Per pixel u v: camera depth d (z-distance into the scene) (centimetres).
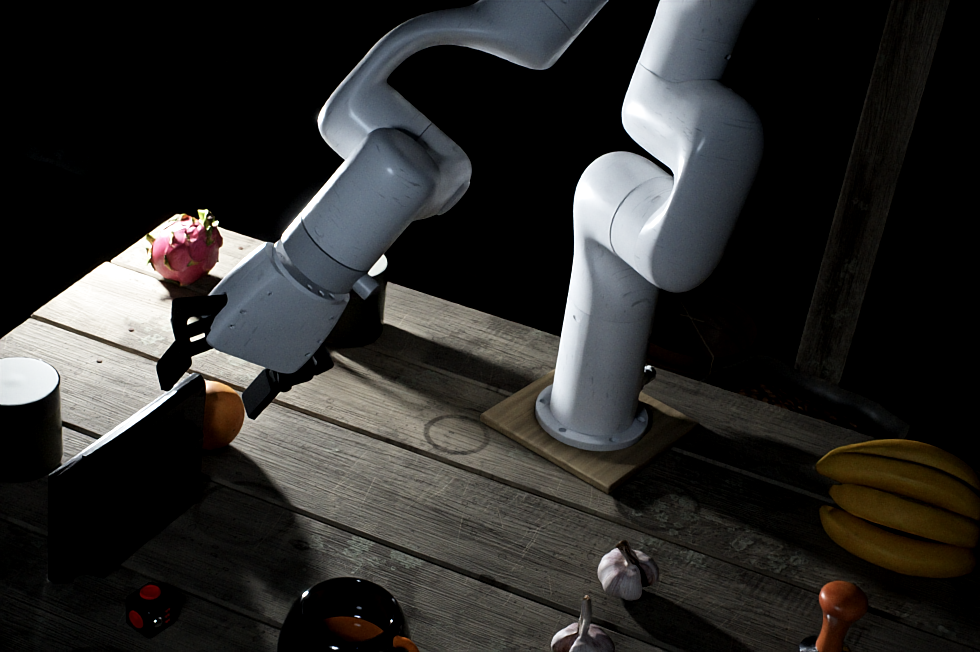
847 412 239.5
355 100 129.8
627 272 156.6
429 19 130.5
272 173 381.8
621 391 162.7
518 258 360.6
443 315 186.2
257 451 159.2
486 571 147.7
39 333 172.6
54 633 134.0
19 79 360.3
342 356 176.1
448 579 146.0
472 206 379.8
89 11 301.0
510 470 161.7
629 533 155.2
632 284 156.6
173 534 146.7
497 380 175.7
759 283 364.4
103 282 183.3
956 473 157.2
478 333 183.7
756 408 177.3
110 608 137.4
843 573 153.9
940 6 218.4
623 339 158.8
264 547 146.7
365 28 470.4
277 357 134.1
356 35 464.9
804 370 254.2
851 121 418.6
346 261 126.9
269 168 383.9
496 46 131.3
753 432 173.1
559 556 150.9
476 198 383.6
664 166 412.9
